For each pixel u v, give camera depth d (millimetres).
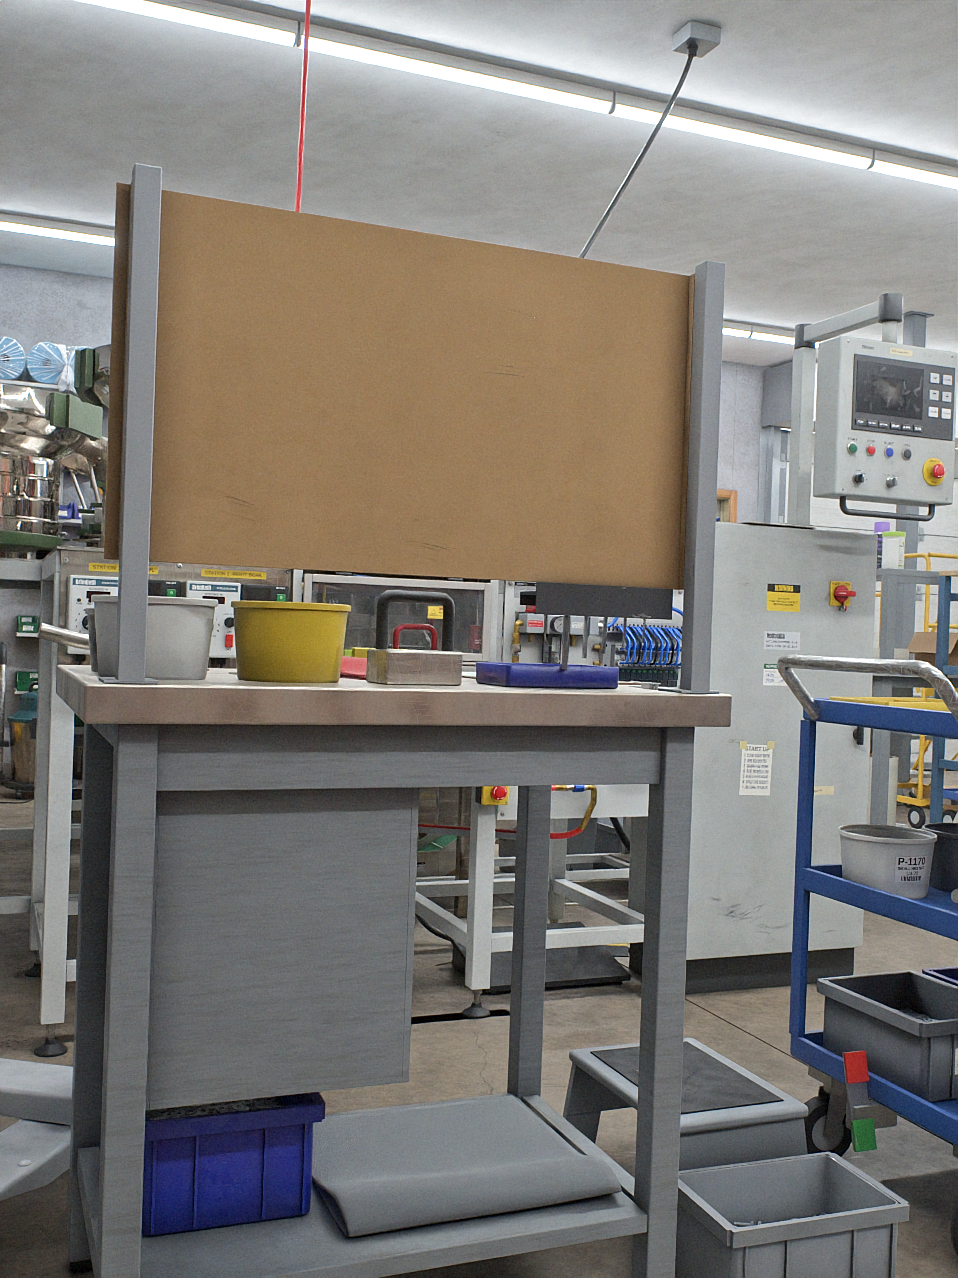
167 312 1443
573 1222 1660
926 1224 2102
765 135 4996
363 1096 2588
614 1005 3293
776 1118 1978
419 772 1565
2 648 6724
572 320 1639
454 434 1580
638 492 1681
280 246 1491
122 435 1418
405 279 1551
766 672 3455
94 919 1841
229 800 1511
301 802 1545
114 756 1442
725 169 5481
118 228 1421
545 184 5741
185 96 4921
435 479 1571
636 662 3180
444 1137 1908
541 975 2118
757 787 3451
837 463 3279
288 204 6136
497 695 1560
